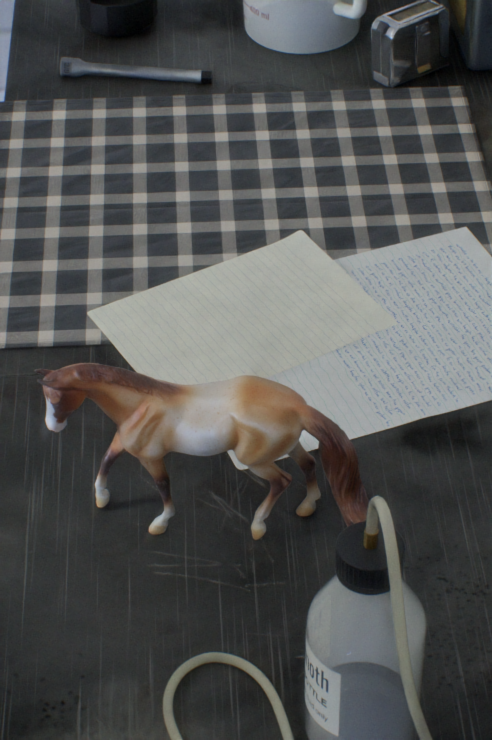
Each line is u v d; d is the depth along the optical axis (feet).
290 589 3.941
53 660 3.786
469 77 5.648
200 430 3.830
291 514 4.124
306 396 4.441
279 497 4.168
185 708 3.684
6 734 3.634
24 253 4.915
